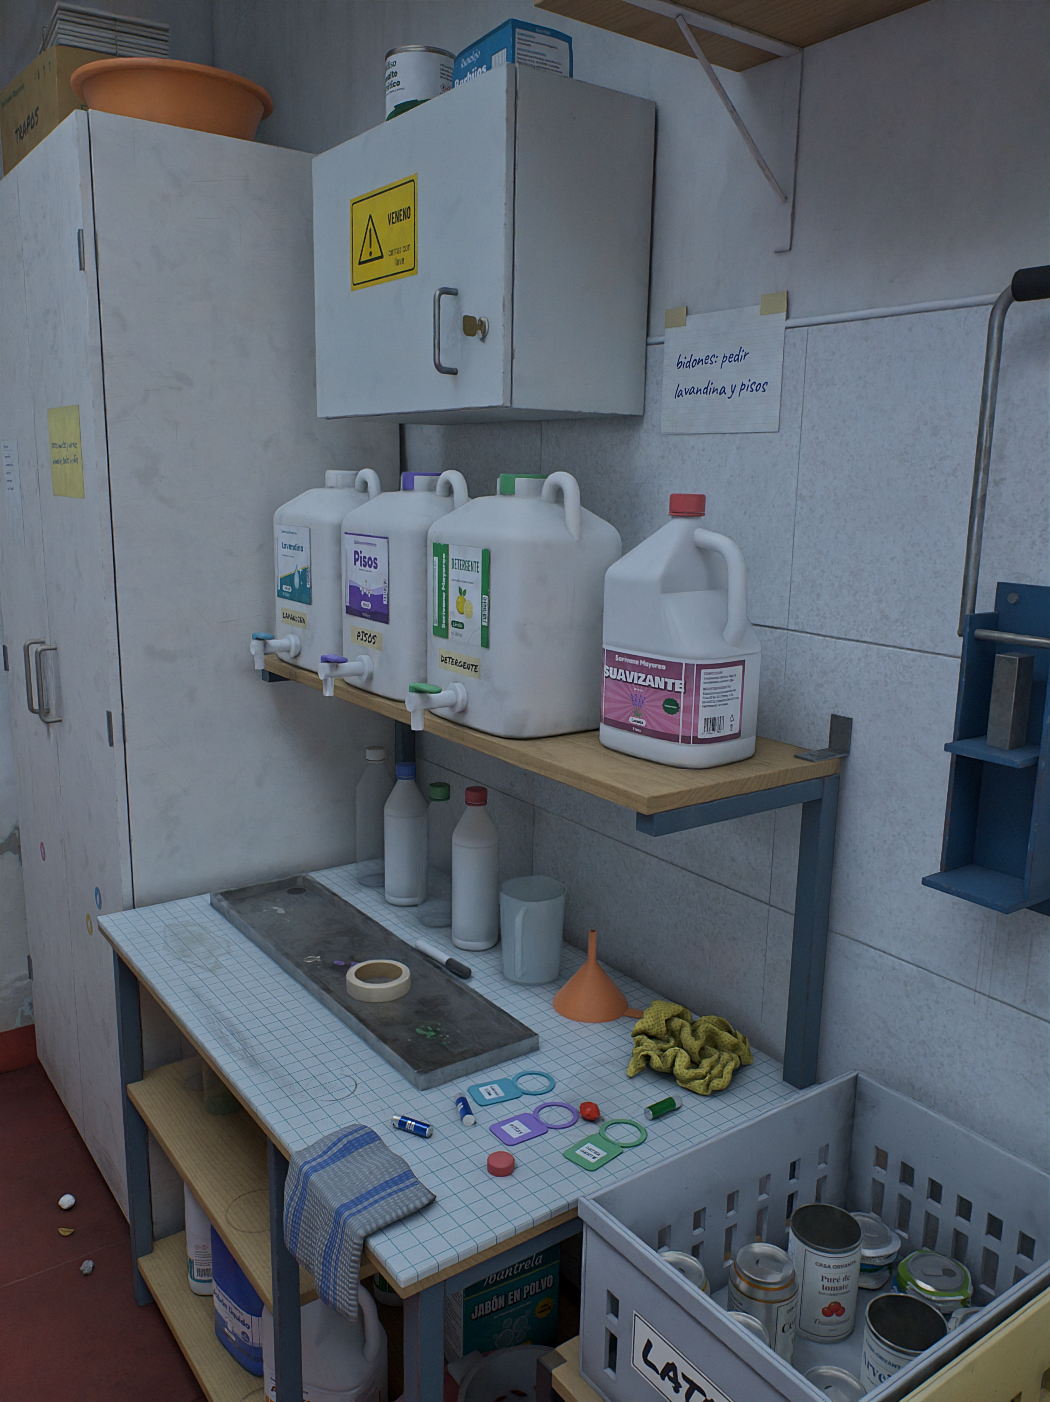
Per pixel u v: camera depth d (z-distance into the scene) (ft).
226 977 5.358
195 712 6.261
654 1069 4.485
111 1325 6.358
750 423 4.509
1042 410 3.526
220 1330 5.780
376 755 6.455
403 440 6.784
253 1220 5.105
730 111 4.023
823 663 4.343
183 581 6.089
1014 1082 3.858
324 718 6.747
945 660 3.903
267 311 6.098
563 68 4.800
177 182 5.704
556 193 4.534
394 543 4.944
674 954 5.244
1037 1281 3.148
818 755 4.227
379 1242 3.538
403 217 5.026
